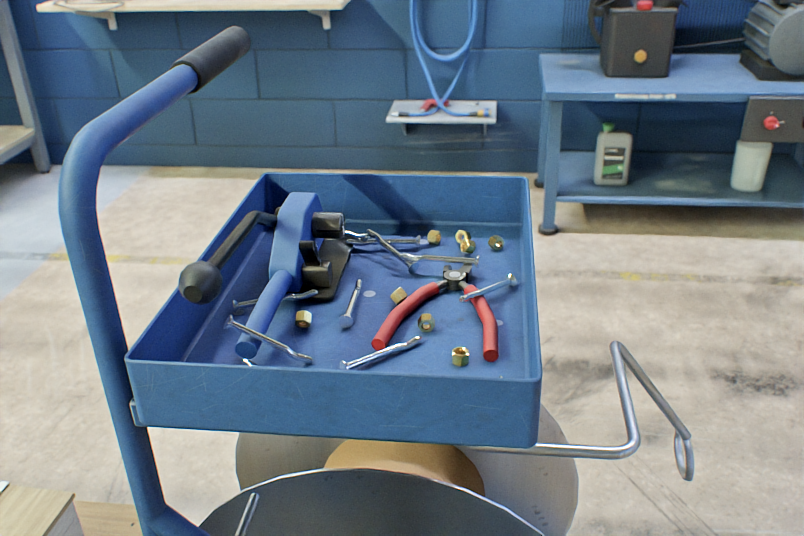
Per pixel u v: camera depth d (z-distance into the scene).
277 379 0.521
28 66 3.140
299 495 0.727
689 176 2.670
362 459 0.889
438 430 0.525
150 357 0.570
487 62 2.907
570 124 2.982
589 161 2.826
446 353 0.624
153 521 0.648
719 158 2.815
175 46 3.024
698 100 2.308
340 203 0.847
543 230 2.586
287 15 2.913
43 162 3.221
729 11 2.718
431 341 0.641
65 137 3.274
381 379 0.510
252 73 3.039
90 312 0.547
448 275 0.715
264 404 0.533
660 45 2.397
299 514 0.739
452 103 2.921
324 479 0.713
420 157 3.123
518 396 0.503
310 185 0.841
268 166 3.224
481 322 0.664
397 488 0.707
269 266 0.699
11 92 3.204
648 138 2.972
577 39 2.827
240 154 3.214
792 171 2.683
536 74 2.906
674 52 2.807
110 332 0.559
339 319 0.659
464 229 0.829
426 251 0.786
